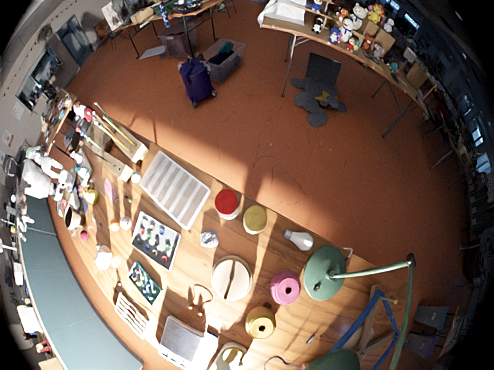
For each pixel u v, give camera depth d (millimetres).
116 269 467
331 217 1260
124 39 2644
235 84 1692
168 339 375
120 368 544
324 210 1279
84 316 704
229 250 499
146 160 595
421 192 1278
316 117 1530
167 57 1972
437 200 1216
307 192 1327
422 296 833
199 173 573
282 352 385
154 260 478
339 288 429
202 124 1535
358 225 1226
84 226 511
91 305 933
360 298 422
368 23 717
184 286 464
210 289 462
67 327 399
